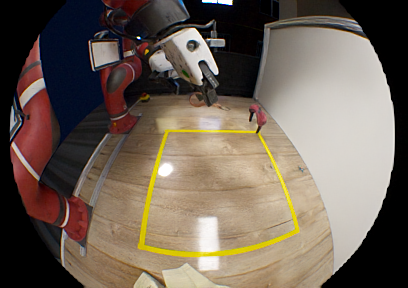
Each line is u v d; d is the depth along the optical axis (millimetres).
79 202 224
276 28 505
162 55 274
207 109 863
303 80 444
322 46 219
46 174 724
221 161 497
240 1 2167
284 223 263
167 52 155
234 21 2921
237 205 344
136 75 544
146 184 392
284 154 526
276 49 611
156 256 192
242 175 441
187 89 3558
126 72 441
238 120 760
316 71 328
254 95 1058
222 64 3002
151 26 97
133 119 678
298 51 405
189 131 651
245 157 515
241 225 286
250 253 203
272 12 2278
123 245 191
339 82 206
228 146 569
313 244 144
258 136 636
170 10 83
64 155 1272
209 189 395
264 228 266
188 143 577
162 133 631
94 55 265
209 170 460
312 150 422
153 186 389
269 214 303
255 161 496
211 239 254
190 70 159
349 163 180
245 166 475
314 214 248
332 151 288
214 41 166
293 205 310
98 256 110
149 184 393
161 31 115
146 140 582
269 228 262
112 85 413
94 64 287
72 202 185
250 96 3625
